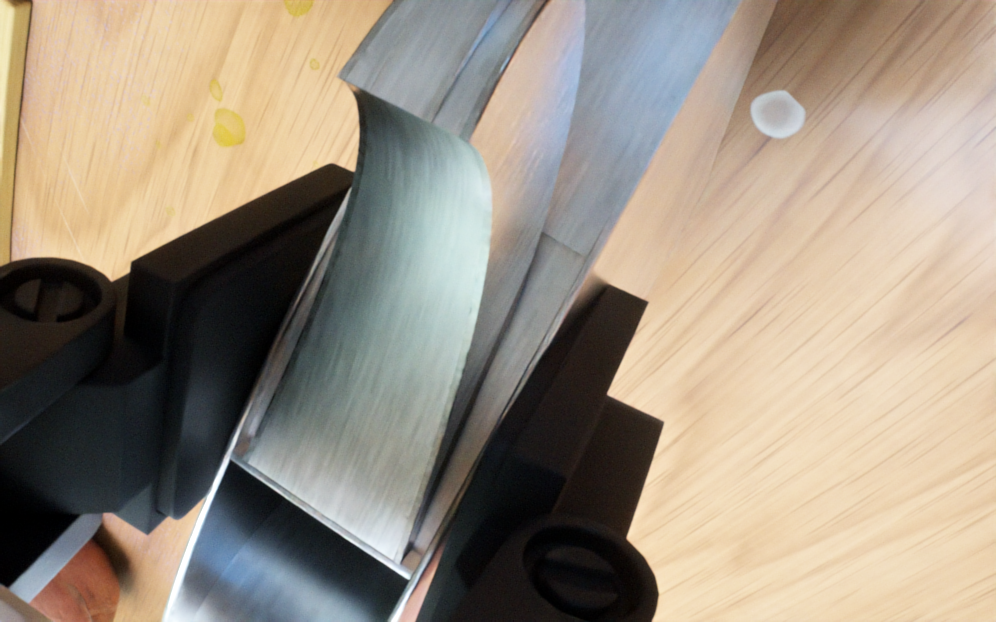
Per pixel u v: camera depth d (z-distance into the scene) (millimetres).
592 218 82
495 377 85
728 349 169
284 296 91
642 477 82
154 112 218
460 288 74
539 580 61
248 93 198
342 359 83
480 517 72
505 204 69
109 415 72
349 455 86
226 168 214
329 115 189
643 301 97
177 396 79
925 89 126
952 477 157
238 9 187
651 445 87
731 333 167
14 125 250
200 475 89
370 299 79
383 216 74
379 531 87
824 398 163
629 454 84
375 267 77
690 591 208
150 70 211
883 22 125
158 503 86
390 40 59
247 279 80
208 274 77
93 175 245
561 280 84
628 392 187
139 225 245
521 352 85
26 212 275
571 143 83
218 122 208
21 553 71
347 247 78
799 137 141
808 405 166
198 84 205
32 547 72
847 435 165
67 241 270
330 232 88
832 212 145
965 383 146
